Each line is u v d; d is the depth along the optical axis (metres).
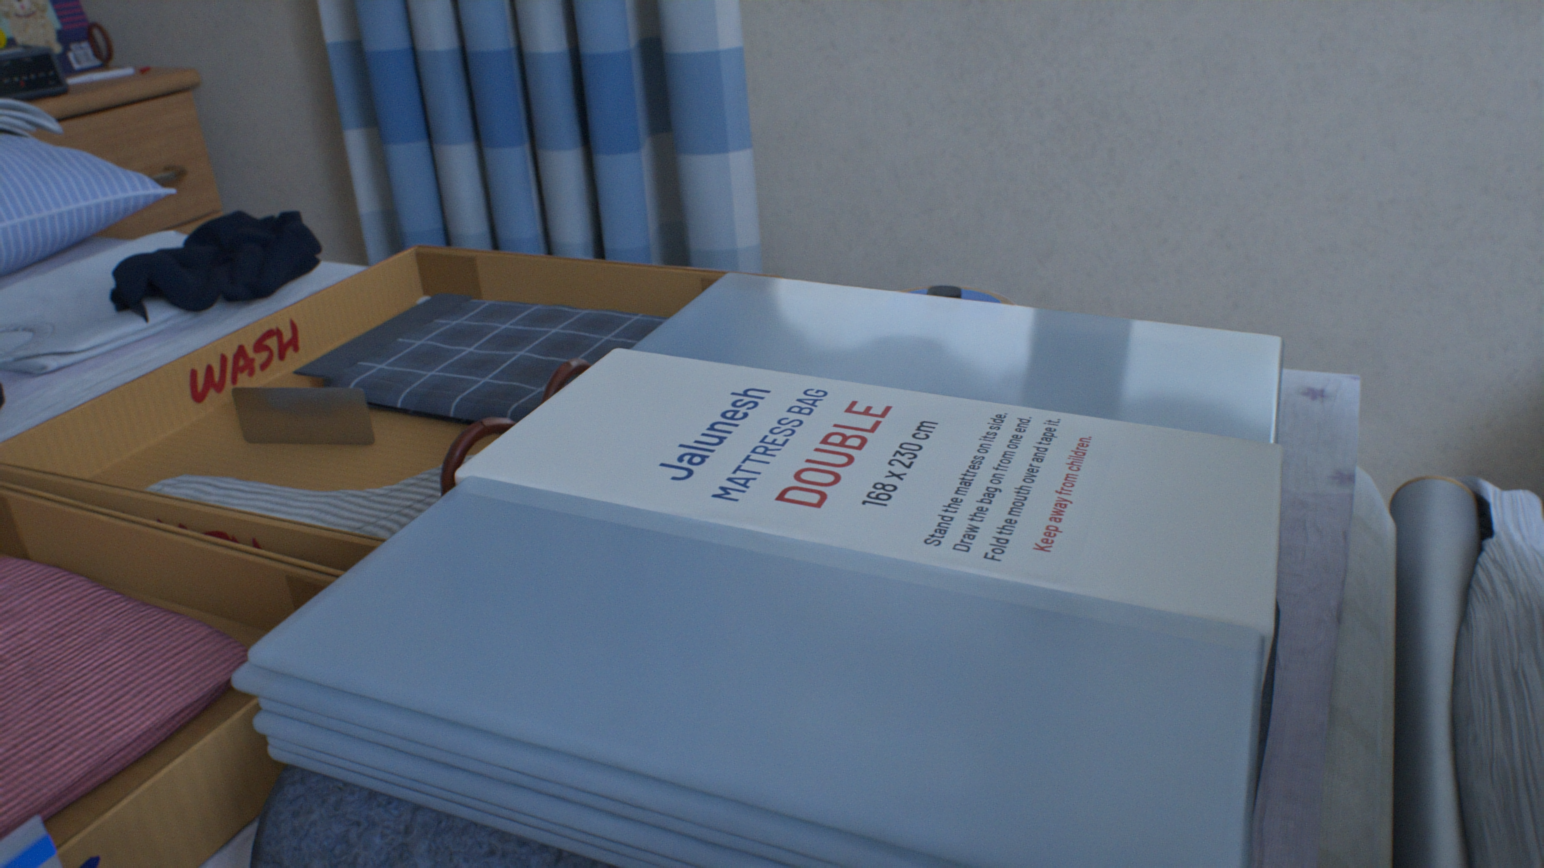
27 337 0.938
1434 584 0.662
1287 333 1.275
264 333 0.826
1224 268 1.274
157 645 0.528
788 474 0.414
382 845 0.340
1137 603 0.344
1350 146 1.173
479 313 0.887
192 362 0.774
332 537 0.553
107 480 0.710
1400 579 0.686
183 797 0.424
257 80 1.741
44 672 0.520
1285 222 1.228
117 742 0.470
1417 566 0.684
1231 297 1.284
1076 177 1.299
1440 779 0.531
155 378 0.750
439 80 1.412
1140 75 1.227
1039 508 0.390
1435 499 0.741
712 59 1.293
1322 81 1.159
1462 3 1.085
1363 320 1.237
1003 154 1.322
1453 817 0.510
